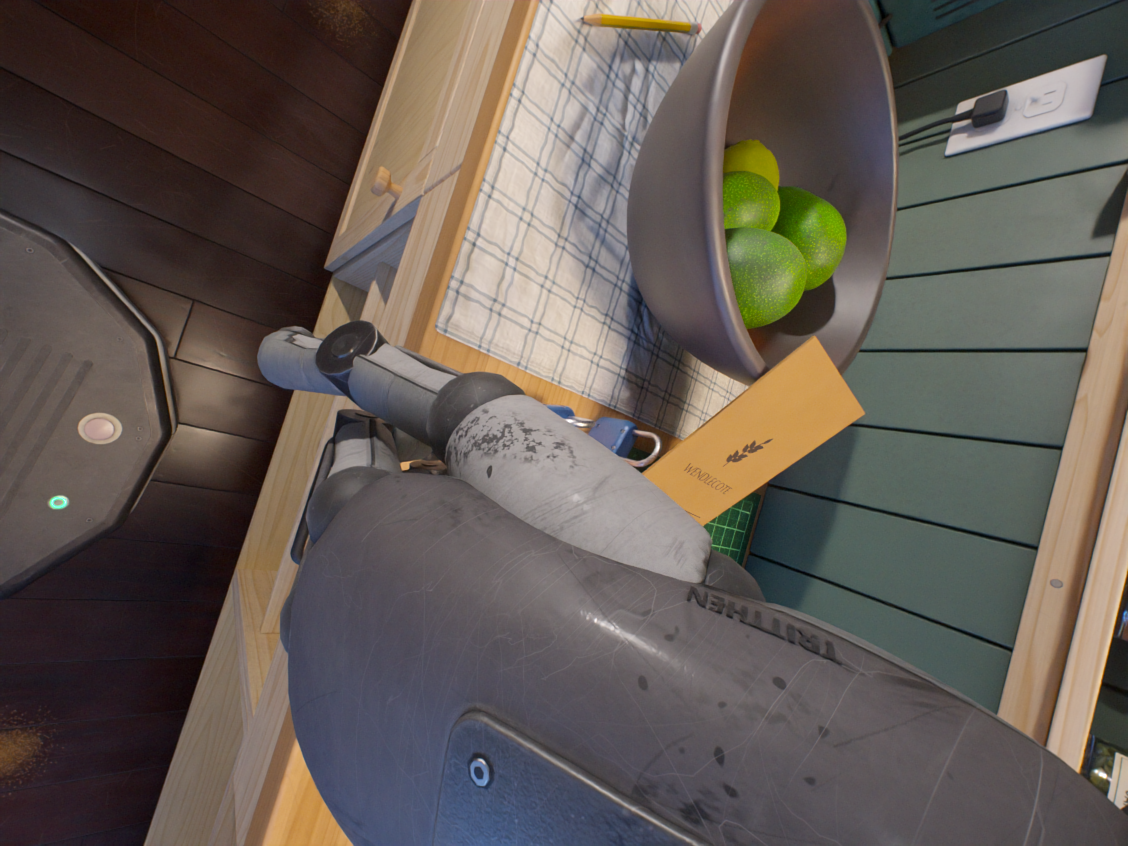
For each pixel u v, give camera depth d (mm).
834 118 368
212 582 999
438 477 73
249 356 979
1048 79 483
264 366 115
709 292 259
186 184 878
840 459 546
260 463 1021
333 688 60
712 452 332
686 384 467
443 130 504
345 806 61
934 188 544
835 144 381
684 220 254
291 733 291
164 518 932
